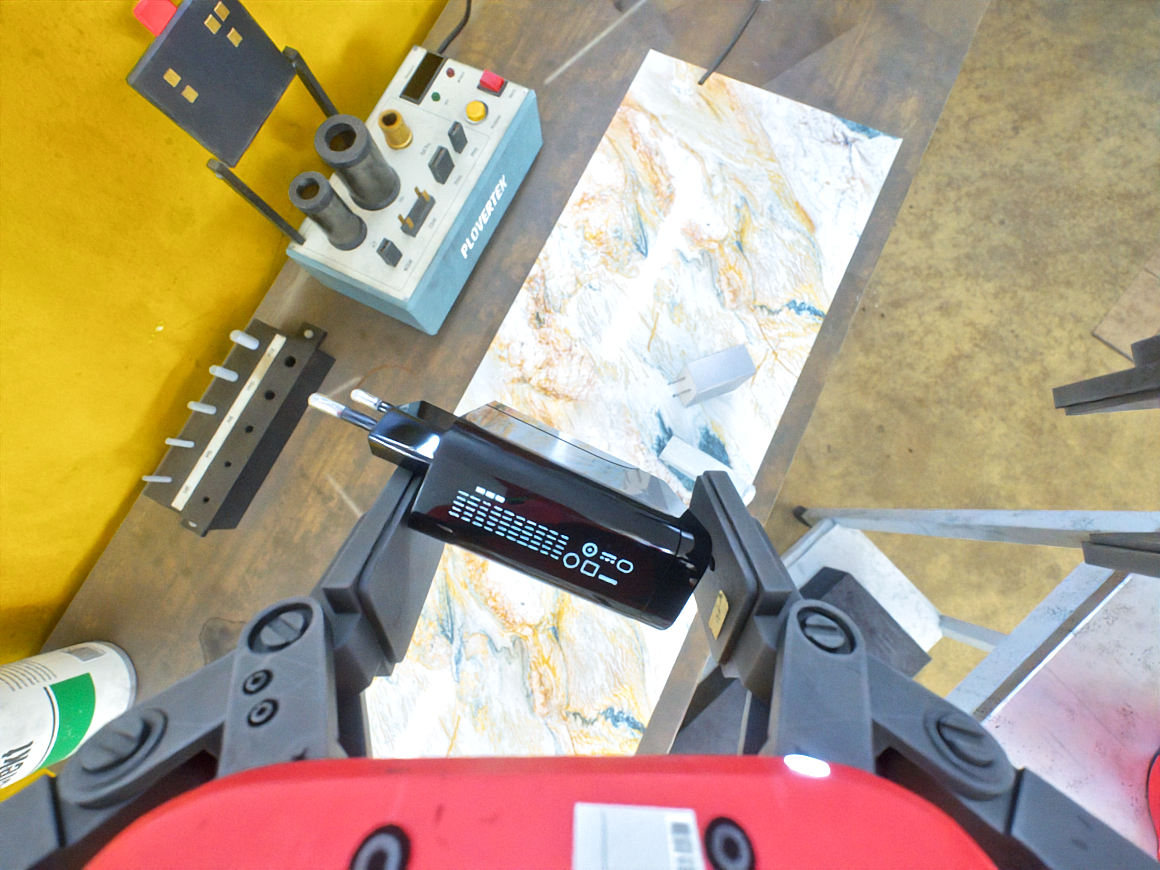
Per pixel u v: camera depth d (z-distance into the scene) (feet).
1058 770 1.272
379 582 0.251
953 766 0.187
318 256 1.254
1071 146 4.469
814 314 1.374
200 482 1.282
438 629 1.274
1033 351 4.151
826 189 1.441
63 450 1.210
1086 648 1.319
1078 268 4.260
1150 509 3.877
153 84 0.855
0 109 0.866
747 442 1.320
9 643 1.303
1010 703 1.305
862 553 3.250
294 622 0.219
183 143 1.153
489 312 1.439
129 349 1.247
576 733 1.212
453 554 1.307
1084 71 4.598
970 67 4.670
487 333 1.427
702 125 1.502
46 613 1.360
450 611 1.281
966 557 3.884
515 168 1.405
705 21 1.582
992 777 0.182
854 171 1.447
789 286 1.393
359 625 0.240
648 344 1.384
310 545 1.342
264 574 1.335
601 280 1.428
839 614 0.233
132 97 1.027
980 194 4.433
